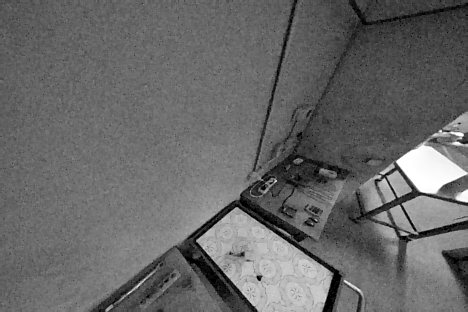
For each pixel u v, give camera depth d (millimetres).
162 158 363
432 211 1690
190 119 355
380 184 2123
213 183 645
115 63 206
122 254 473
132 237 459
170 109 304
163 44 233
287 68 533
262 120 630
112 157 277
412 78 765
